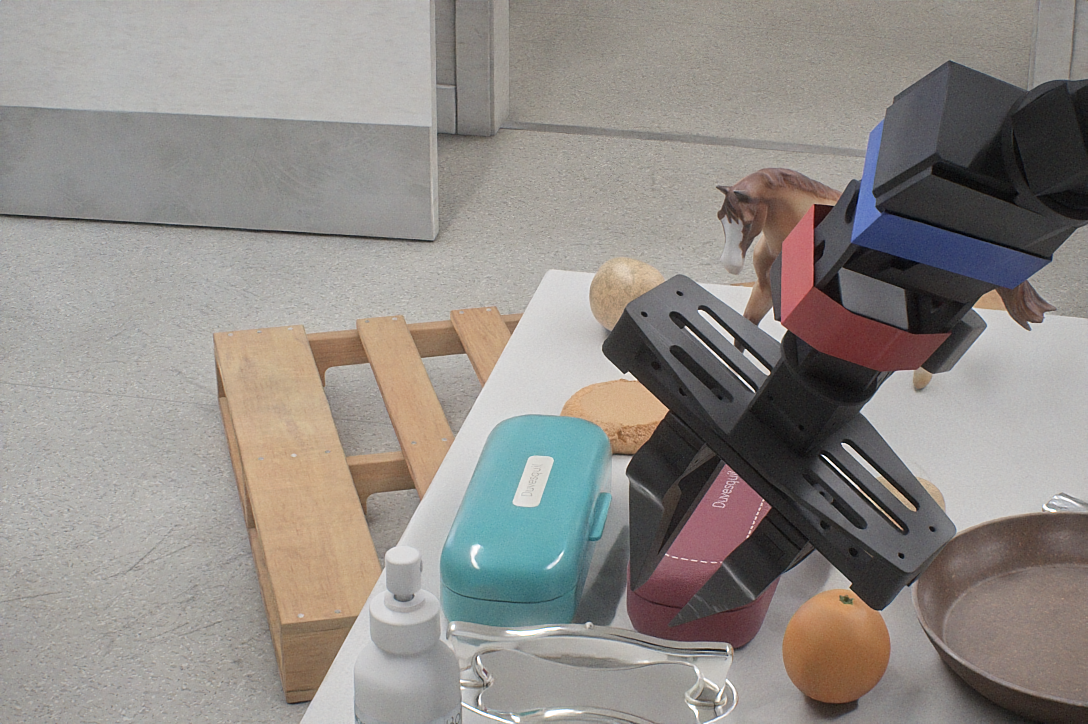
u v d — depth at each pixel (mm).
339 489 2829
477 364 3153
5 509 3001
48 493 3042
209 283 3682
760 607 1050
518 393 1296
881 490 856
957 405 1283
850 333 808
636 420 1232
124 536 2939
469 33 4226
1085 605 1078
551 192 4047
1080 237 3870
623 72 4660
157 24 3739
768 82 4607
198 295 3638
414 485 2954
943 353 890
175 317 3561
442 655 872
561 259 3772
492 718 952
